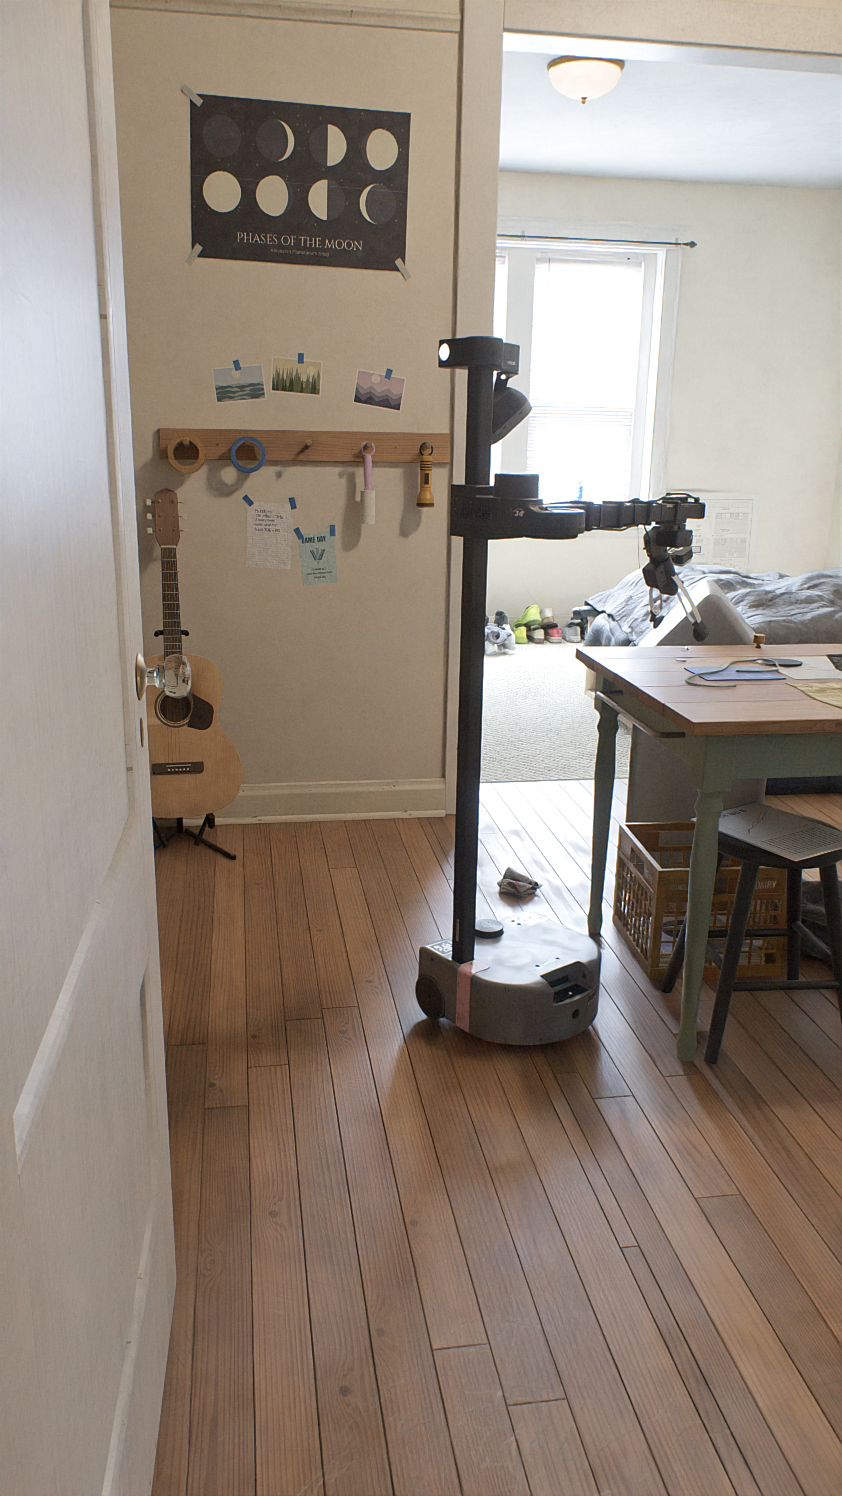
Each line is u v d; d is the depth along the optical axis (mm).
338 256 3259
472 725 2218
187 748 3332
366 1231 1799
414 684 3657
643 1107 2145
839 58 3327
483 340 2004
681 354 6898
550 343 6856
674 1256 1755
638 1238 1793
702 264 6768
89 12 1102
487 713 5163
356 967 2688
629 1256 1754
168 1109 2113
